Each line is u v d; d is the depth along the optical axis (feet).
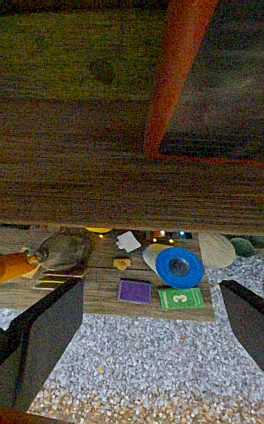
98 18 0.336
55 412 2.555
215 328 3.129
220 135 0.208
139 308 1.310
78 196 0.274
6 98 0.468
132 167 0.311
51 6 0.314
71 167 0.312
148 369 2.819
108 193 0.277
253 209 0.258
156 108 0.184
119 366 2.851
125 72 0.440
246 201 0.266
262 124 0.183
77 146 0.346
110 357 2.908
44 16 0.337
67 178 0.296
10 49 0.400
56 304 0.174
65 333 0.183
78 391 2.676
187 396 2.636
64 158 0.326
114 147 0.344
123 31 0.355
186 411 2.554
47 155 0.331
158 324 3.179
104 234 1.571
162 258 0.951
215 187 0.283
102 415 2.536
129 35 0.361
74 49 0.393
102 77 0.456
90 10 0.325
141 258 1.528
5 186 0.286
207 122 0.188
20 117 0.411
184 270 0.976
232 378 2.760
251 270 3.695
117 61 0.414
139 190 0.280
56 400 2.618
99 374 2.792
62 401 2.619
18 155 0.331
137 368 2.833
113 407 2.583
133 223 0.246
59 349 0.168
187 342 3.016
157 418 2.515
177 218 0.250
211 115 0.177
